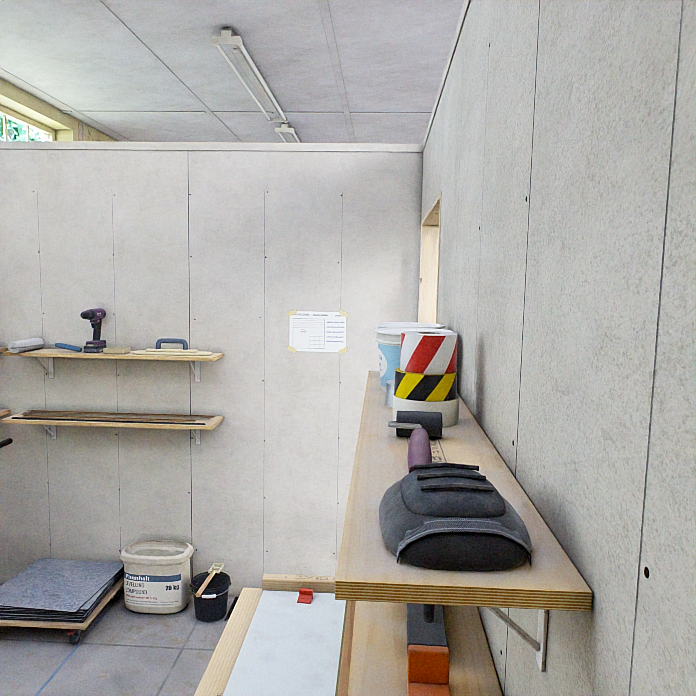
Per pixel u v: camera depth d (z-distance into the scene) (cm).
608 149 52.4
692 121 38.2
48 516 345.8
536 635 71.7
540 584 54.2
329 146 314.1
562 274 65.0
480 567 56.2
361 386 327.7
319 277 322.4
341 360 326.7
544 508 69.6
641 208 45.4
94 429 338.6
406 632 103.7
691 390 37.4
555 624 64.3
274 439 333.6
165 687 266.8
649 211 44.0
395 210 316.4
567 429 61.9
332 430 331.2
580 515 57.3
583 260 58.3
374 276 320.7
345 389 328.3
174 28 369.2
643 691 43.0
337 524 337.0
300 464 334.3
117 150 320.8
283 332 326.7
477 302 122.4
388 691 88.6
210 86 479.2
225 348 329.4
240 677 146.1
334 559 339.4
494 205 106.2
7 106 502.5
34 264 330.0
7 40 393.1
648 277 43.9
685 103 39.1
